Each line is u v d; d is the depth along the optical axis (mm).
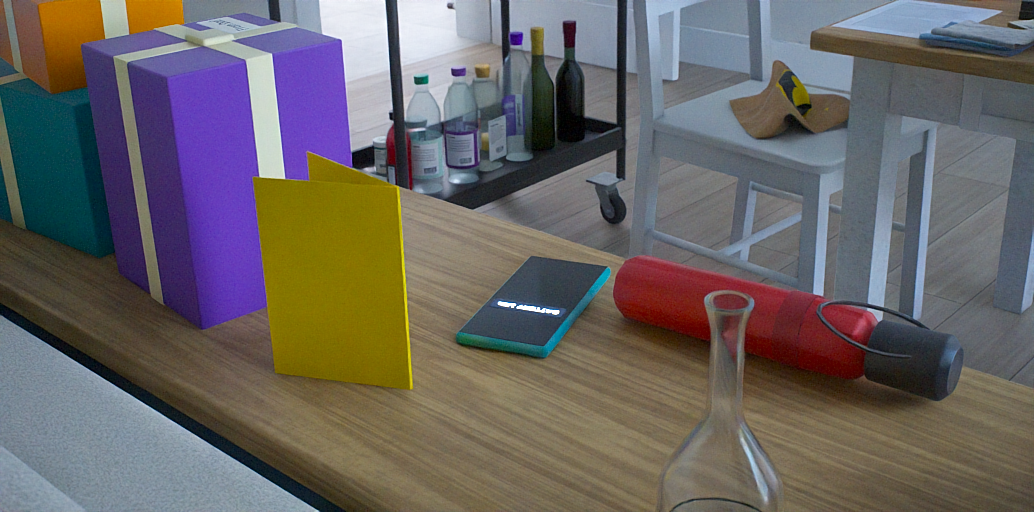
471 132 2733
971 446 735
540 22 4681
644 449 746
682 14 4525
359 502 724
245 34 954
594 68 4531
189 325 929
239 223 914
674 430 765
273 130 911
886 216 1919
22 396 776
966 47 1669
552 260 993
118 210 984
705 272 864
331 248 801
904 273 2514
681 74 4407
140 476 686
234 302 931
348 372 835
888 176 1887
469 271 1003
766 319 819
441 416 791
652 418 779
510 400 807
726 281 850
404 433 773
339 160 960
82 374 804
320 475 746
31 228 1120
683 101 4090
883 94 1818
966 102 1739
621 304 889
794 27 4213
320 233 799
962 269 2771
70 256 1065
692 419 776
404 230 1091
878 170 1862
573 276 962
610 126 3064
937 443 740
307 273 814
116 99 922
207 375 854
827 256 2866
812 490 700
